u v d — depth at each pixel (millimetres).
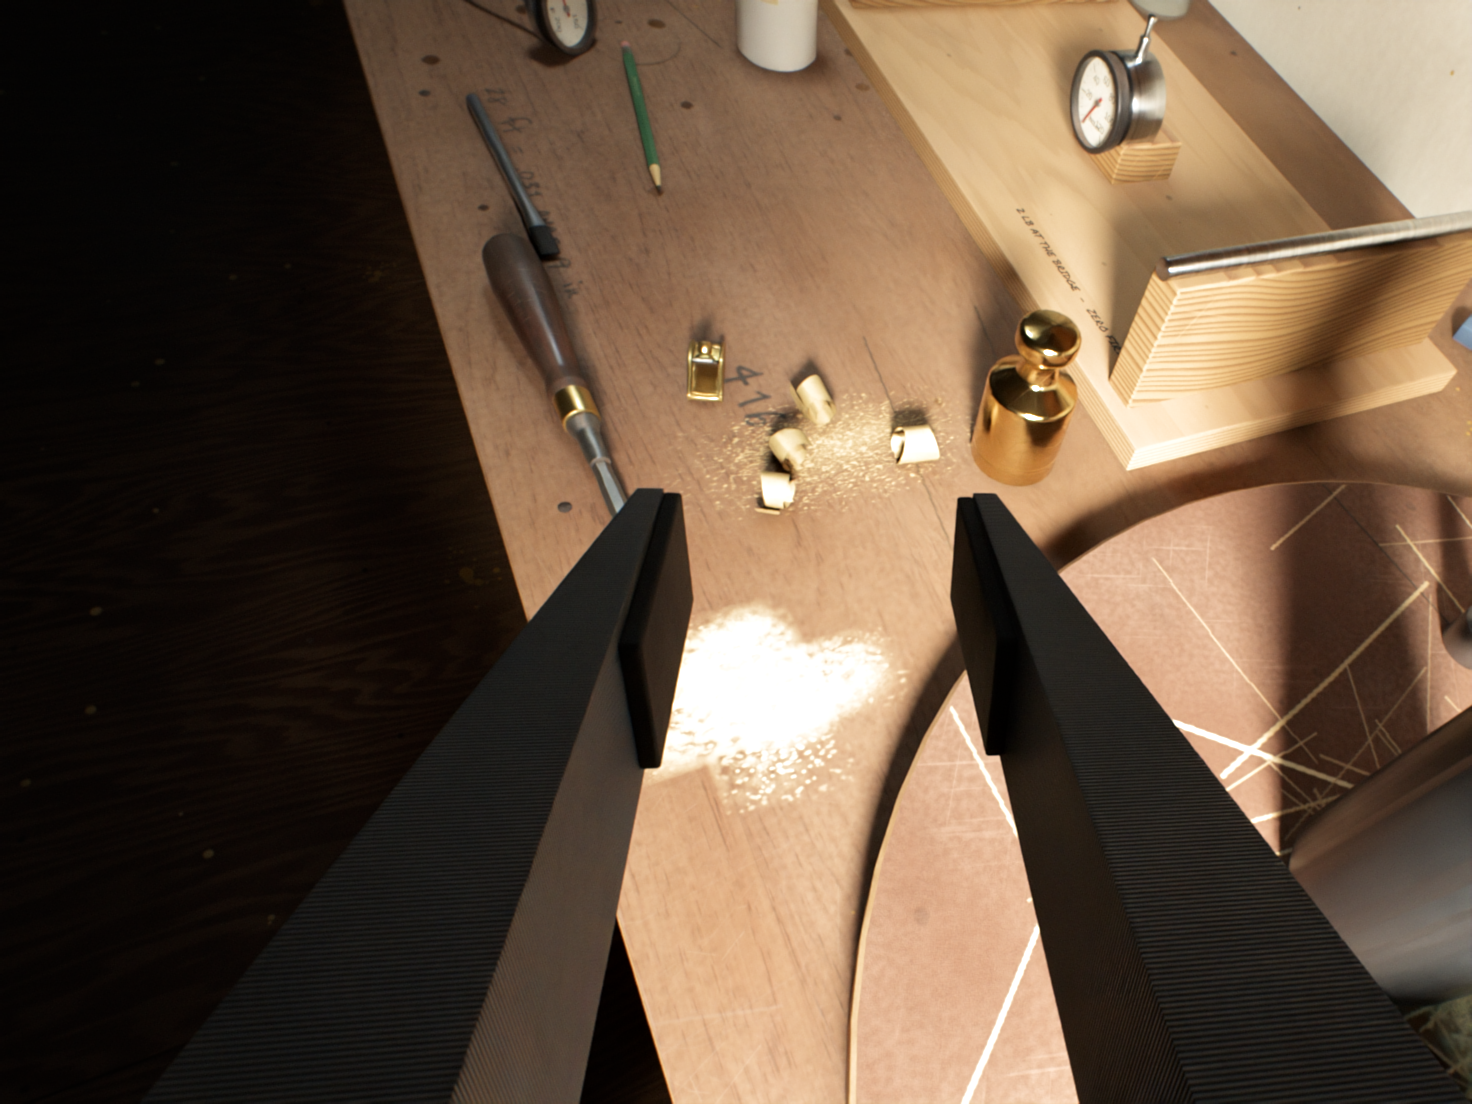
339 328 1575
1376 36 730
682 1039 335
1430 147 718
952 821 372
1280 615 465
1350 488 520
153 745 1183
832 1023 348
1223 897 60
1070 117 669
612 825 78
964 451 508
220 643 1265
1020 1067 331
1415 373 598
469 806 61
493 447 446
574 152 566
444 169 536
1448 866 294
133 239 1580
